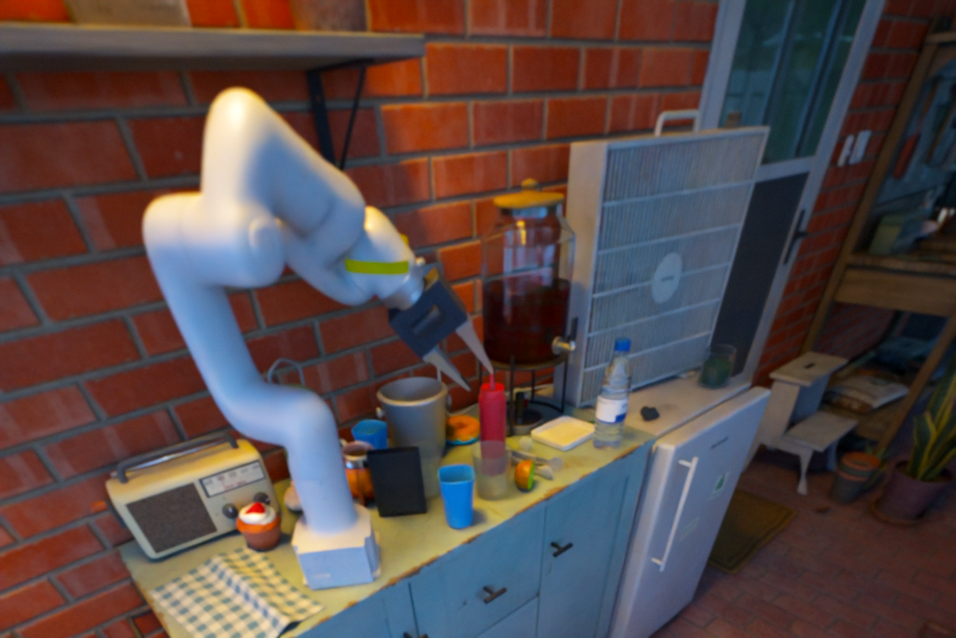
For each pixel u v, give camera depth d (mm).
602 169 950
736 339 2075
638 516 1336
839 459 2709
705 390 1353
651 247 1120
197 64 624
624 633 1610
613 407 1024
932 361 2205
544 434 1160
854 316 2802
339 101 805
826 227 2057
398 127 875
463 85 906
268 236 520
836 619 1882
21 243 663
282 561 871
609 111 1127
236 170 486
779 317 2212
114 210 702
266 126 488
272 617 750
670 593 1696
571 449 1110
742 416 1305
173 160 715
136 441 866
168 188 727
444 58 865
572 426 1182
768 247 1865
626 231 1094
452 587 951
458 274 1096
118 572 961
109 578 956
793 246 1972
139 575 863
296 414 654
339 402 1073
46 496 824
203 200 501
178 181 732
